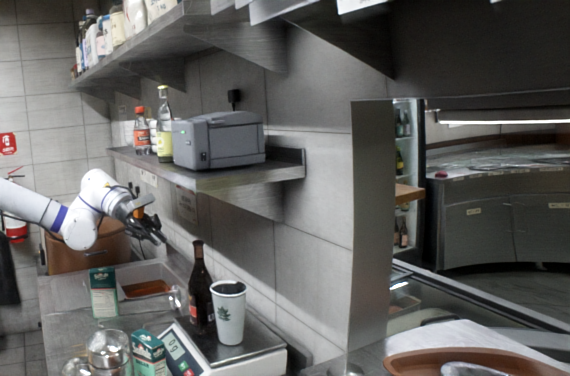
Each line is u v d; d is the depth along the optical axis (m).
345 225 0.856
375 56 0.677
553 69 0.487
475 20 0.537
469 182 2.921
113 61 1.511
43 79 2.948
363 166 0.825
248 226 1.265
